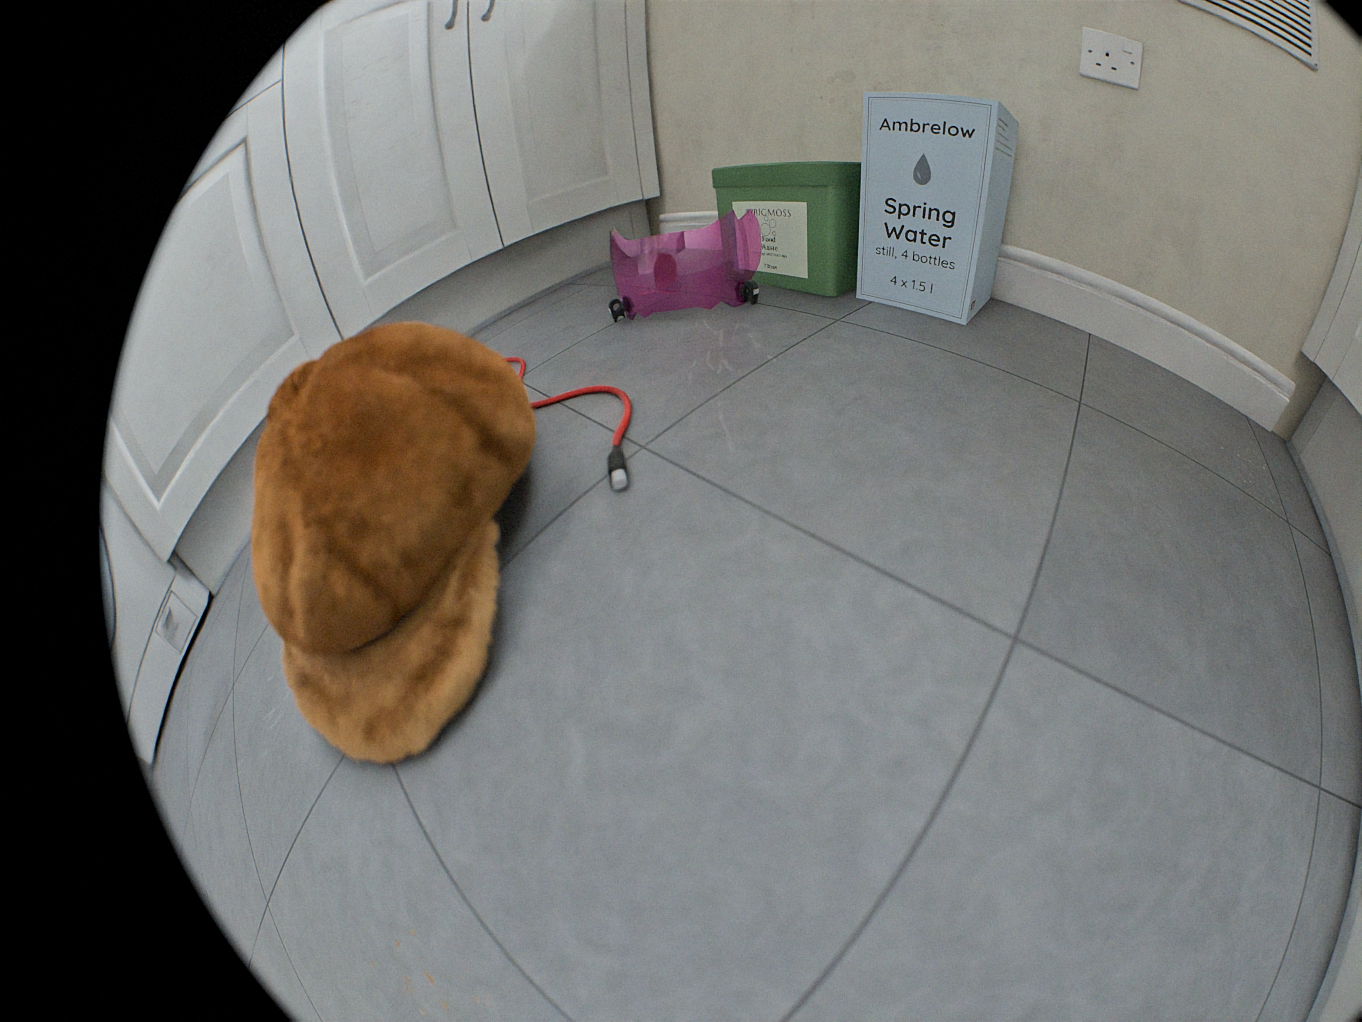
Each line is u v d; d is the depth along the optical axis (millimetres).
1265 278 282
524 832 132
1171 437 347
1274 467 333
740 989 97
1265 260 266
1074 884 121
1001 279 551
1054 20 198
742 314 498
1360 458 199
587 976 89
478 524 200
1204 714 165
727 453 307
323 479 88
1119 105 257
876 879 134
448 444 151
